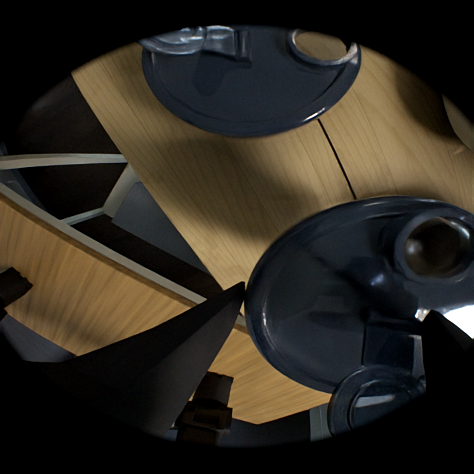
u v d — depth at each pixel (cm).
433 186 17.7
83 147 95.0
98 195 104.8
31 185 106.3
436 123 15.4
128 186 85.8
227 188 19.8
